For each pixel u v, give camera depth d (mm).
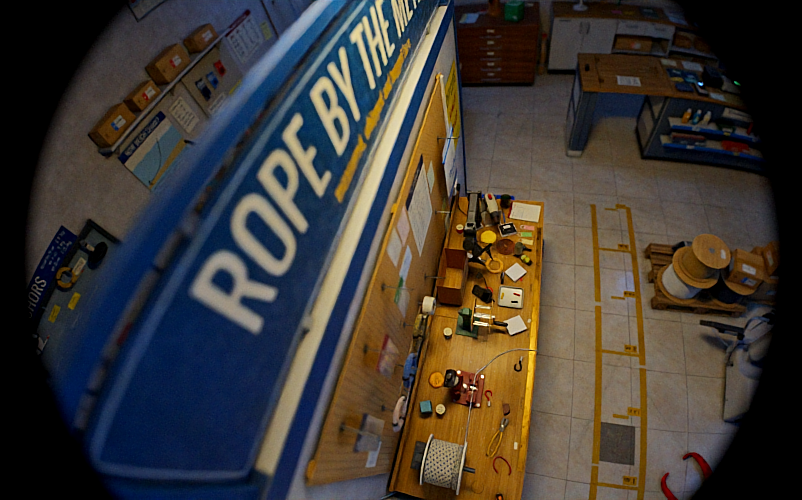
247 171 564
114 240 2452
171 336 451
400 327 1418
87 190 2230
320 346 796
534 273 2098
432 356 1953
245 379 611
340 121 847
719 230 2841
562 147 3780
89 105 2114
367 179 1063
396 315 1342
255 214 596
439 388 1850
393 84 1167
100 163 2298
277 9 3864
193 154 458
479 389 1795
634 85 2803
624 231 3062
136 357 400
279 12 3909
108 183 2388
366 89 967
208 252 504
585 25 3823
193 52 2862
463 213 2462
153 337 423
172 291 448
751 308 2404
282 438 693
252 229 593
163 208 411
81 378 319
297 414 725
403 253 1340
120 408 377
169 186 428
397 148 1164
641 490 1990
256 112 550
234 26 3328
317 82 727
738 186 3027
